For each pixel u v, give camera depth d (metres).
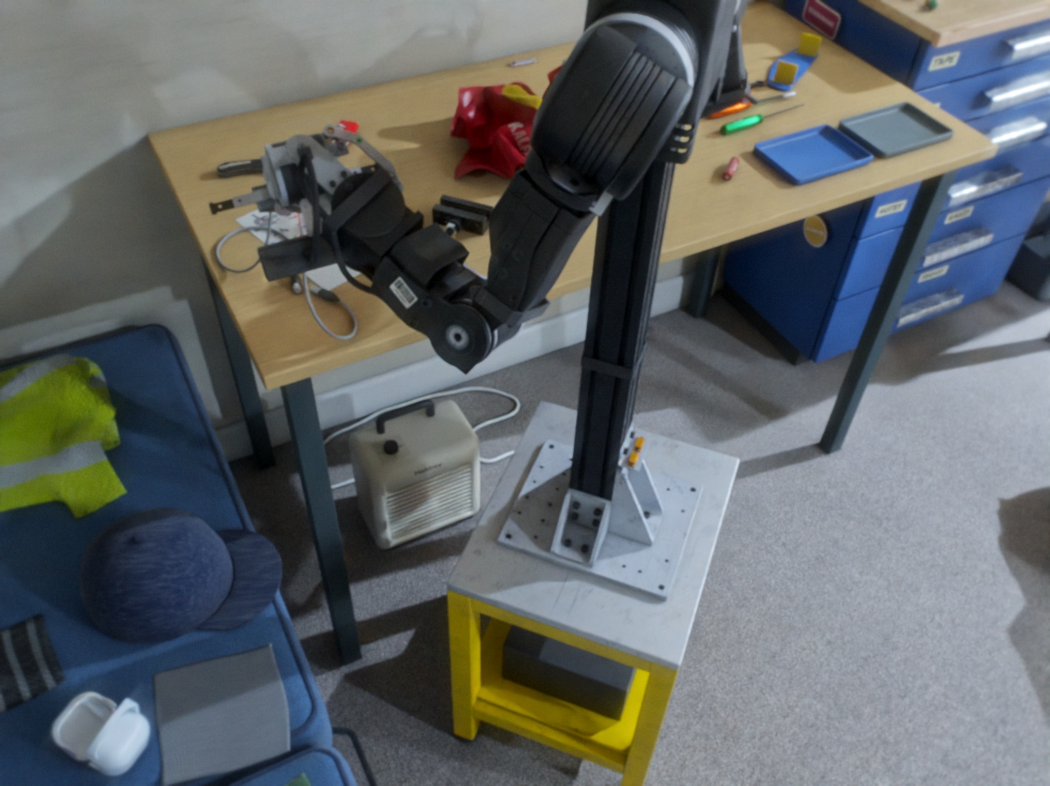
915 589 1.814
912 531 1.910
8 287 1.517
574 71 0.673
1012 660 1.715
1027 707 1.652
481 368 2.172
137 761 1.111
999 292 2.455
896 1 1.656
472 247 1.279
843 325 2.098
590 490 1.247
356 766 1.546
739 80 1.071
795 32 1.765
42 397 1.440
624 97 0.681
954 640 1.740
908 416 2.135
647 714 1.284
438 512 1.816
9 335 1.573
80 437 1.406
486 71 1.627
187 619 1.209
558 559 1.262
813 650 1.717
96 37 1.335
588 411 1.159
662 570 1.254
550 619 1.210
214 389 1.856
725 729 1.607
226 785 1.129
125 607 1.173
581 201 0.735
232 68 1.455
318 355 1.123
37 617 1.236
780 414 2.128
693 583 1.253
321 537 1.394
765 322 2.283
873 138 1.501
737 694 1.652
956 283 2.217
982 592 1.814
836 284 2.010
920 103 1.589
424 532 1.838
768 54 1.700
